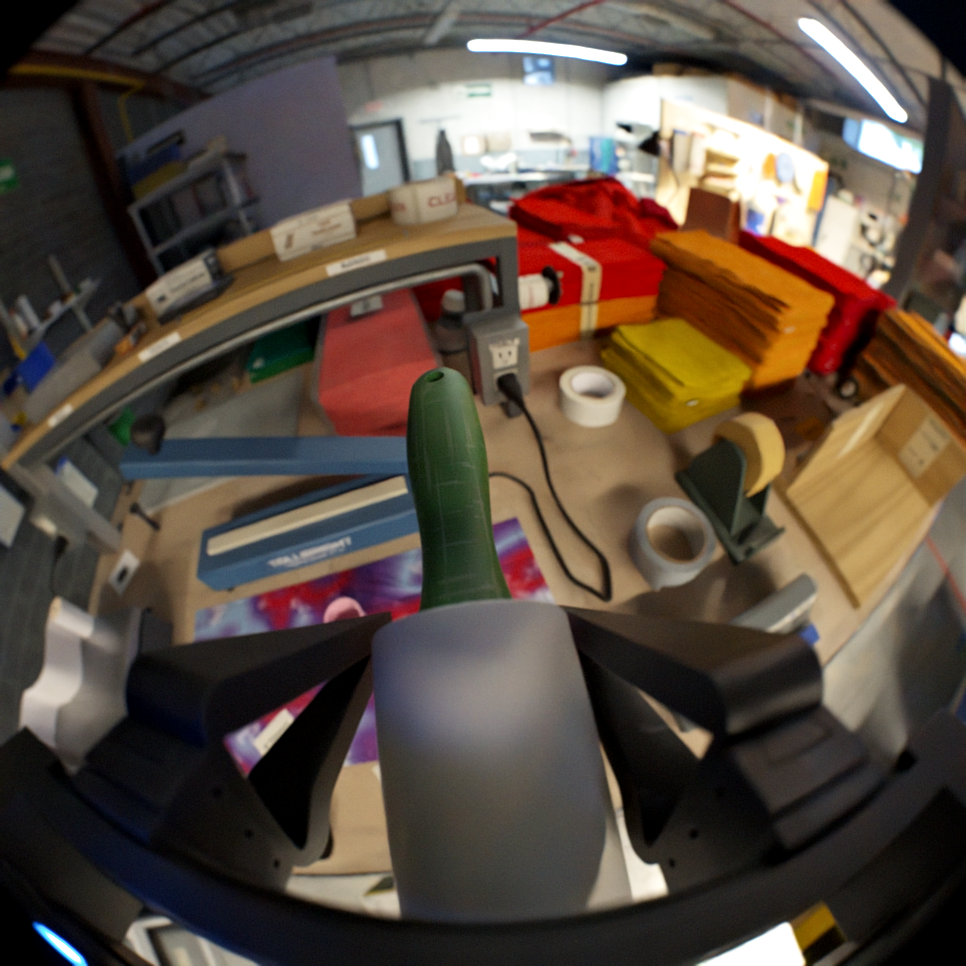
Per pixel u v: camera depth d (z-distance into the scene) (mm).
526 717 57
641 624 68
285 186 2171
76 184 846
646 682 52
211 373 876
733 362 530
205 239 2252
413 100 3695
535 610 74
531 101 4067
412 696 61
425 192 376
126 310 363
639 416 606
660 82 2866
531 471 551
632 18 1852
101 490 1402
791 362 561
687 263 610
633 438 575
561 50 2604
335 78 1559
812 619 345
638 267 648
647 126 3595
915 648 805
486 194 4835
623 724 65
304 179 2190
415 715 59
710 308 609
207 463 315
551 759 52
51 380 268
